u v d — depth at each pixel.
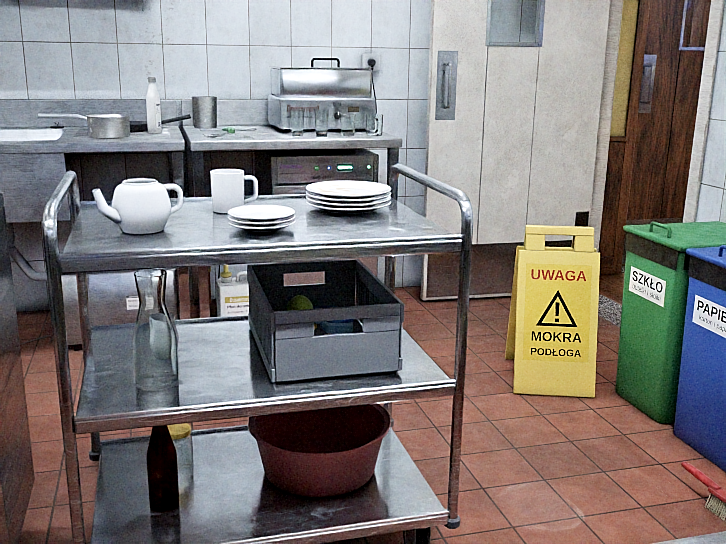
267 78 3.763
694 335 2.483
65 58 3.508
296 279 3.408
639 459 2.464
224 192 1.841
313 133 3.429
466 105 3.747
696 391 2.494
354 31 3.812
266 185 3.453
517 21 4.016
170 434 1.953
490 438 2.584
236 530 1.744
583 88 3.861
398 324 1.738
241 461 2.038
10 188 2.945
